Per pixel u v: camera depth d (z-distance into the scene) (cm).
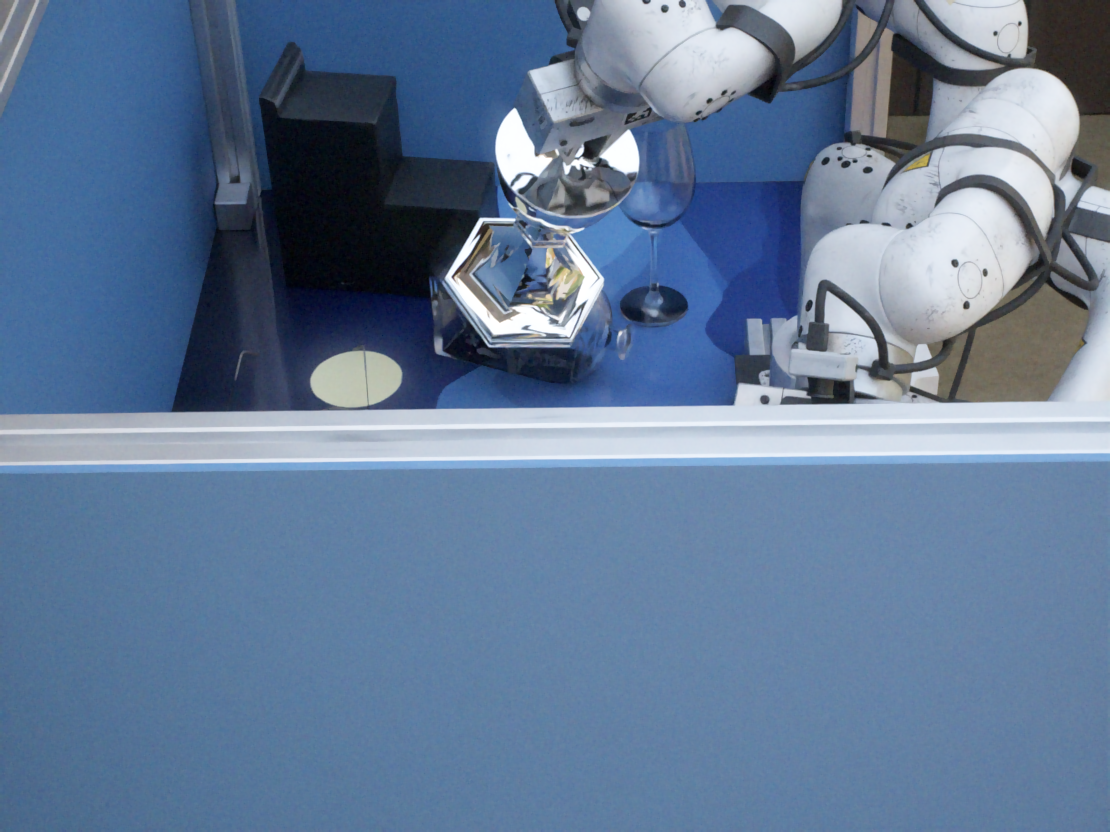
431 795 118.5
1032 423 104.7
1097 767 116.0
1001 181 137.9
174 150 210.2
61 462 104.4
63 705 114.4
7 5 140.9
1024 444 103.1
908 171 145.1
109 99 183.6
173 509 105.3
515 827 120.1
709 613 109.1
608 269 223.5
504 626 110.0
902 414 105.2
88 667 112.5
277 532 106.1
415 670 112.2
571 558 106.8
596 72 159.5
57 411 165.4
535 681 112.5
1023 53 163.6
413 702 113.7
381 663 111.9
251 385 210.2
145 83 197.7
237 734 115.6
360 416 106.4
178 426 106.2
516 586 108.1
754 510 104.6
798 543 105.9
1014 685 112.0
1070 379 149.1
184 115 215.3
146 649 111.6
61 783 118.5
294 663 112.0
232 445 104.9
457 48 225.6
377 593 108.7
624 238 227.8
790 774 116.8
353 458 103.9
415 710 114.1
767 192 233.8
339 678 112.7
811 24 156.0
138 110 194.6
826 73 226.7
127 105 190.3
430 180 216.6
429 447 104.3
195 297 219.8
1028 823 119.0
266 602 109.2
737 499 104.1
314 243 218.6
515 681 112.6
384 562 107.3
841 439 103.8
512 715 114.2
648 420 105.4
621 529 105.5
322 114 209.1
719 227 228.9
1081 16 375.3
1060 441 103.2
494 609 109.2
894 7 165.1
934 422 104.8
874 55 221.7
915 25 163.7
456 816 119.6
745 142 232.3
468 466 103.2
